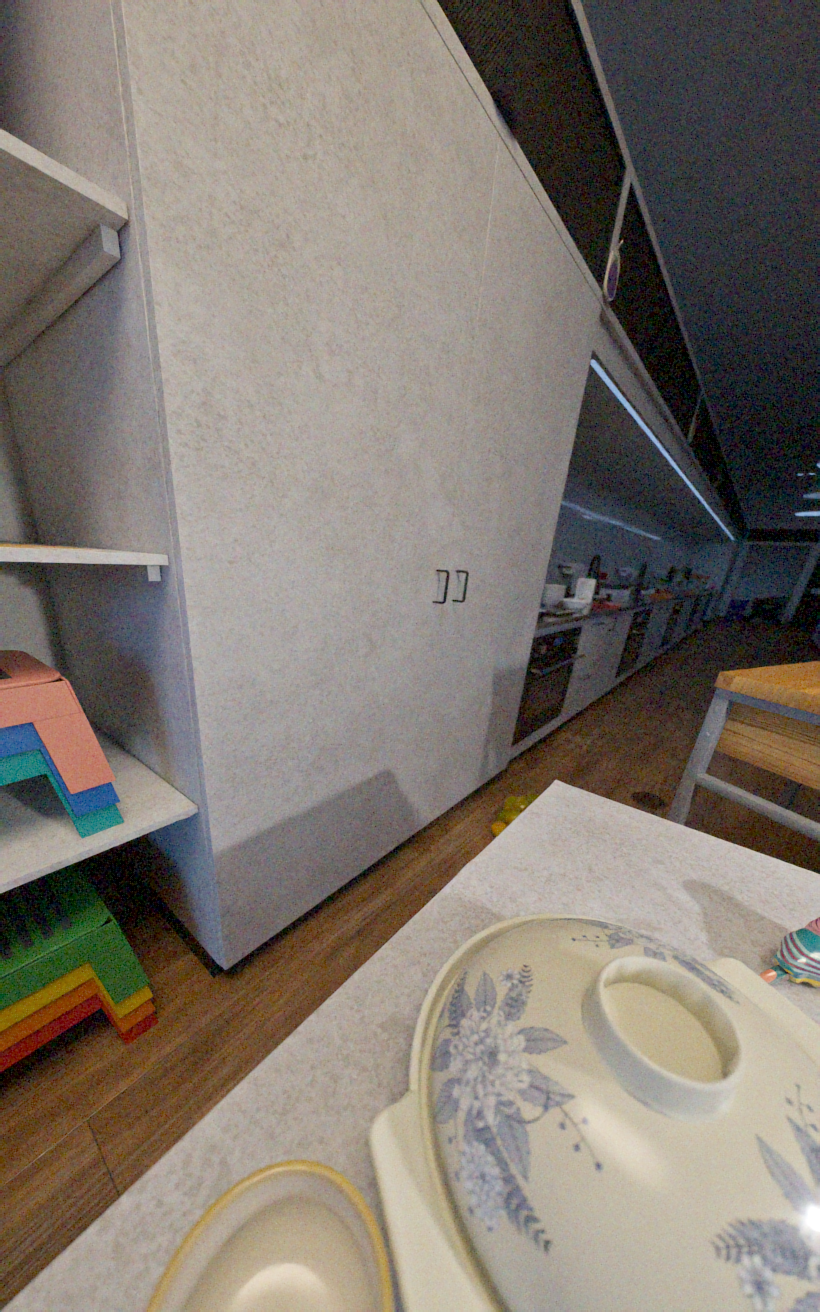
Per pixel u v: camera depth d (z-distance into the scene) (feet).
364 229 2.007
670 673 13.139
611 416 6.259
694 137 6.044
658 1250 0.487
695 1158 0.547
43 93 1.610
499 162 2.512
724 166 6.444
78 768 1.969
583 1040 0.672
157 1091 2.381
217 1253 0.590
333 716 2.868
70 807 2.000
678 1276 0.473
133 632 2.364
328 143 1.776
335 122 1.772
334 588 2.534
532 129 2.677
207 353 1.673
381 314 2.215
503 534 3.871
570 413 4.154
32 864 1.882
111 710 2.972
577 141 3.026
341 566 2.524
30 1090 2.353
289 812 2.824
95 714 3.253
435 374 2.634
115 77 1.332
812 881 1.545
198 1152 0.761
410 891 3.920
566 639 6.307
